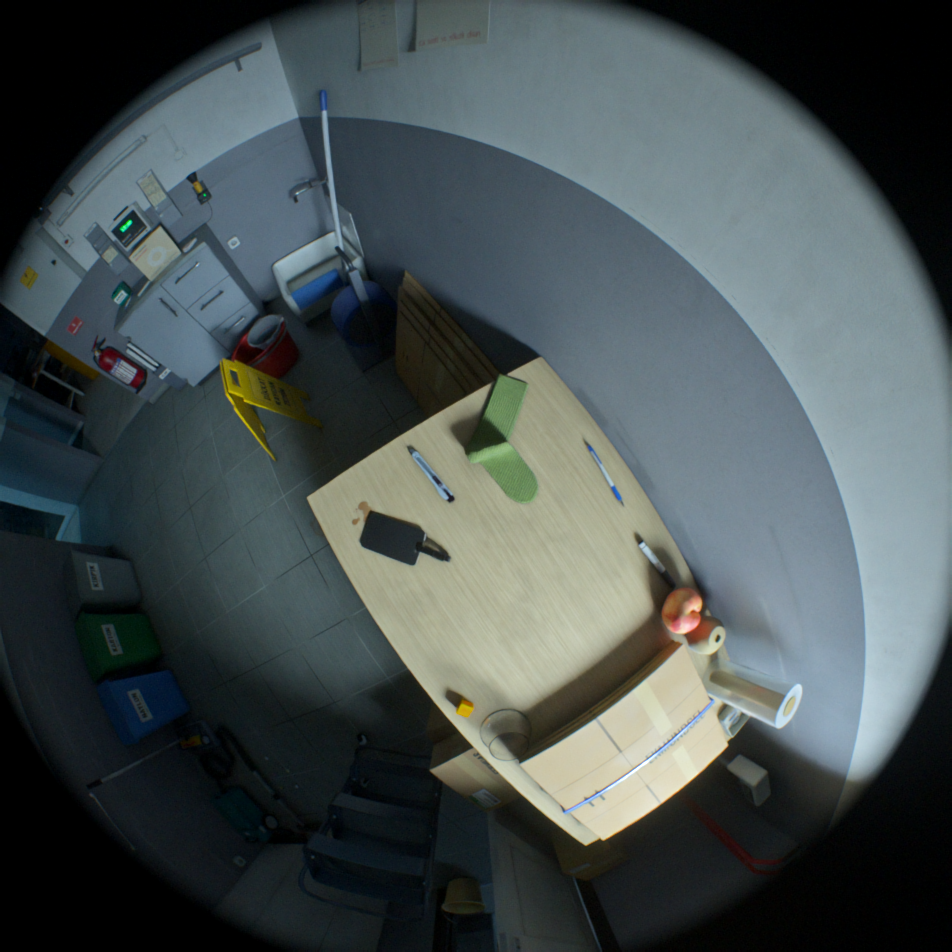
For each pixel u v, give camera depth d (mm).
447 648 508
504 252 496
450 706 481
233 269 1156
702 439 363
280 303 1680
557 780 384
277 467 1413
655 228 224
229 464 1420
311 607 1263
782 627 299
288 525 1348
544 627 515
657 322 322
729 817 440
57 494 1040
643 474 551
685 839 493
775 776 276
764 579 328
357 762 904
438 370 1121
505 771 441
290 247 1408
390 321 1366
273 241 1286
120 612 1114
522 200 353
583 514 561
